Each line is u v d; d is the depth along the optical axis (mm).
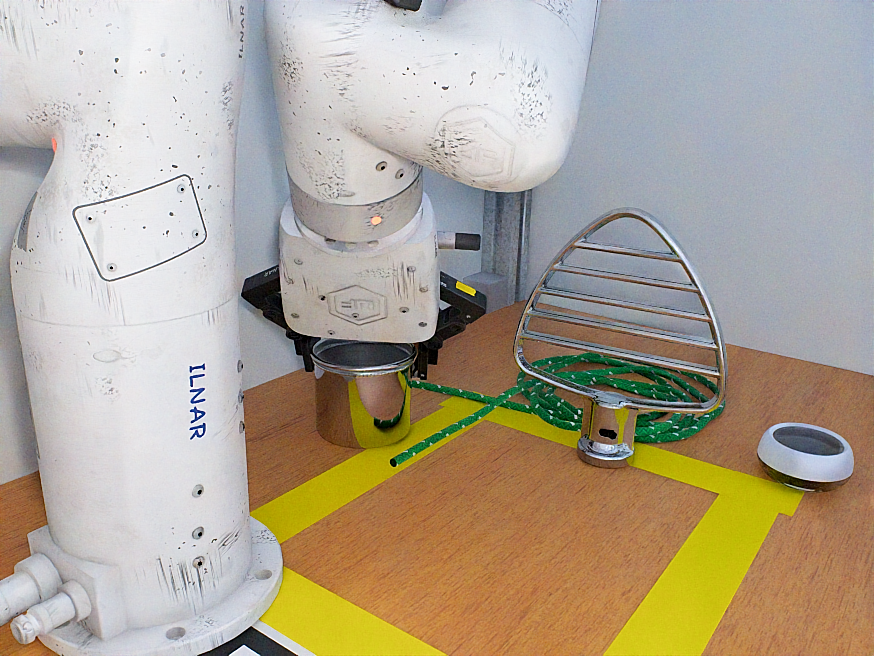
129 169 286
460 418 600
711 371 489
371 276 464
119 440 319
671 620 381
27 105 285
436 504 480
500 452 548
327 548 432
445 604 389
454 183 821
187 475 337
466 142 325
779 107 707
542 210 878
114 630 342
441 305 849
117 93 274
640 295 833
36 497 470
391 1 321
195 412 332
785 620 382
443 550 434
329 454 538
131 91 274
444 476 514
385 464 526
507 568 419
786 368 725
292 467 518
